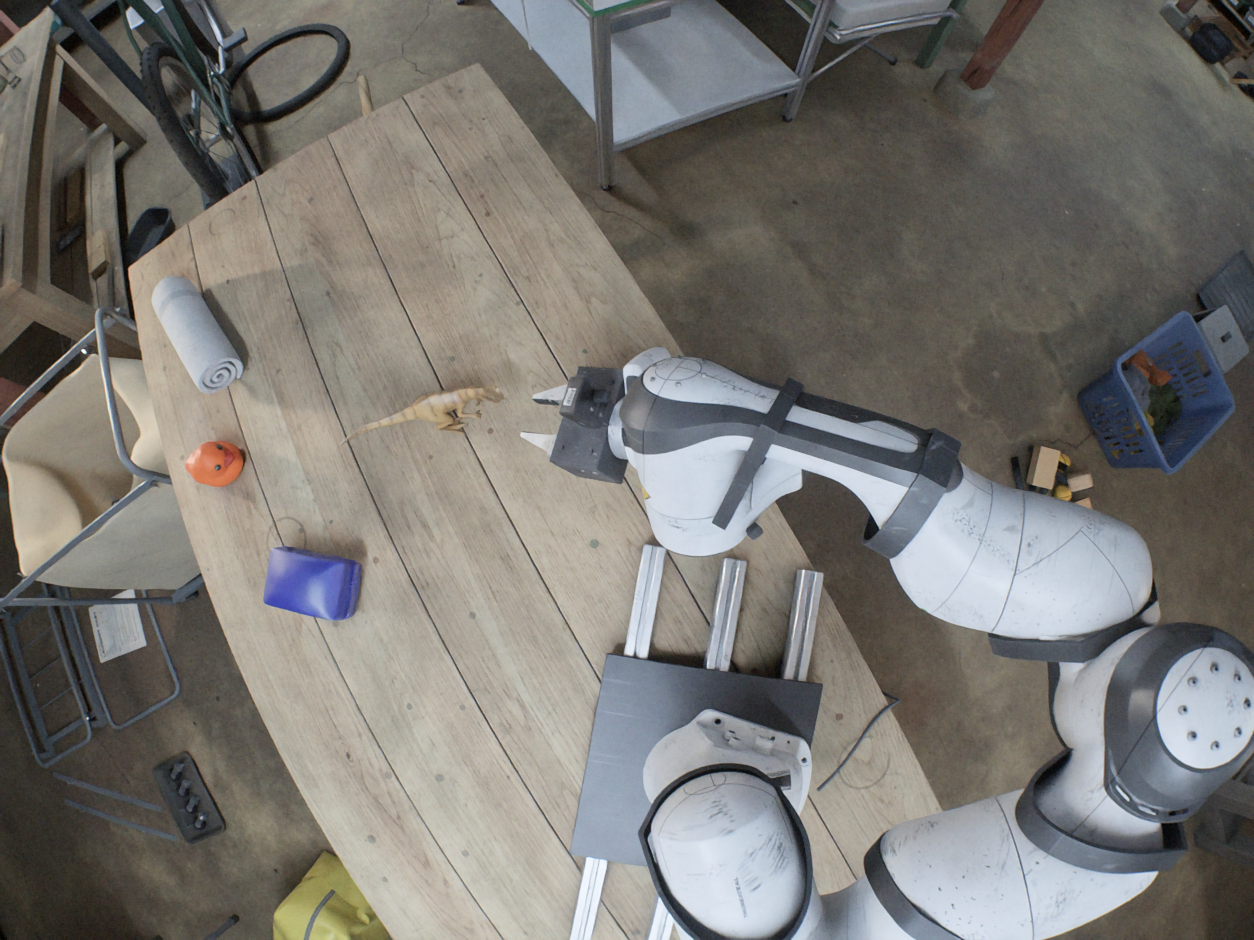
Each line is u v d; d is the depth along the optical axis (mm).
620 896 673
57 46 1233
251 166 1439
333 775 701
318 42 1960
